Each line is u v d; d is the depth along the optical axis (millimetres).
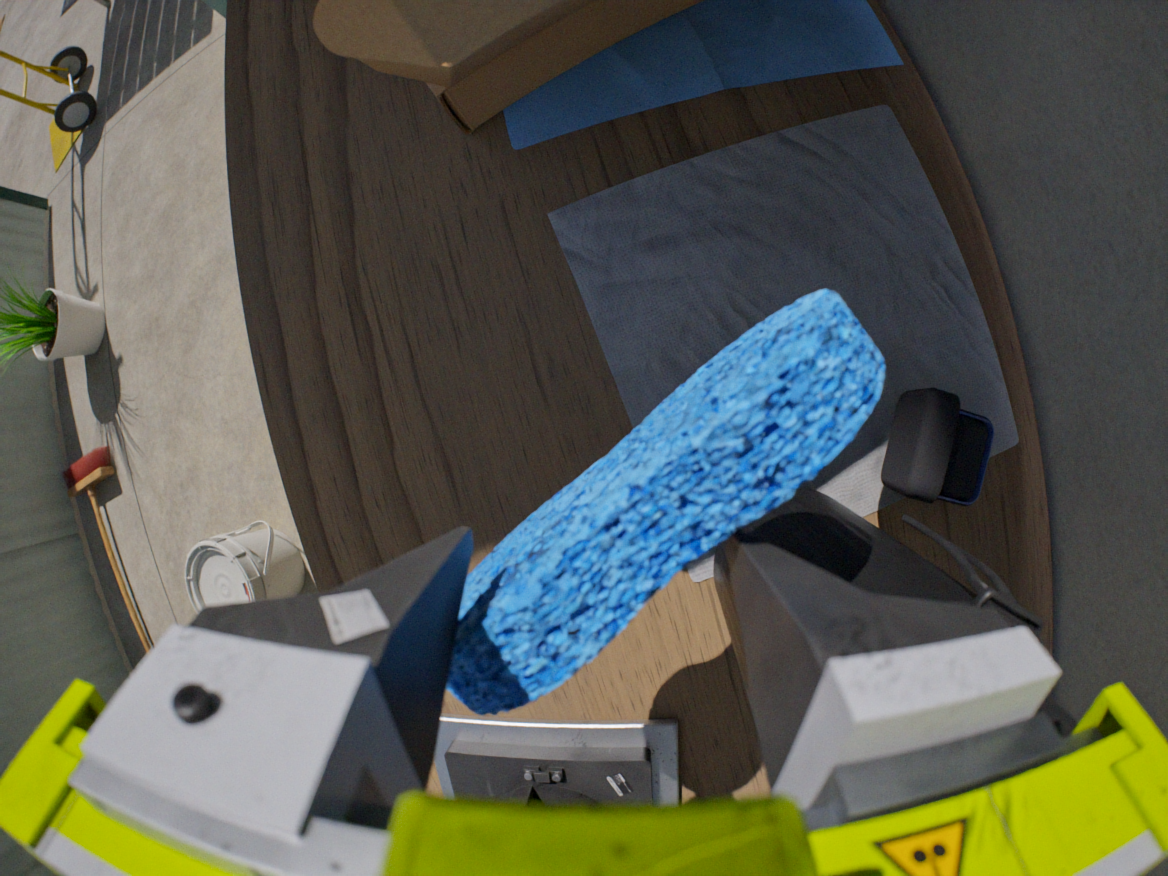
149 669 55
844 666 63
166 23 1216
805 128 285
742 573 111
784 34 279
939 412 220
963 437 269
